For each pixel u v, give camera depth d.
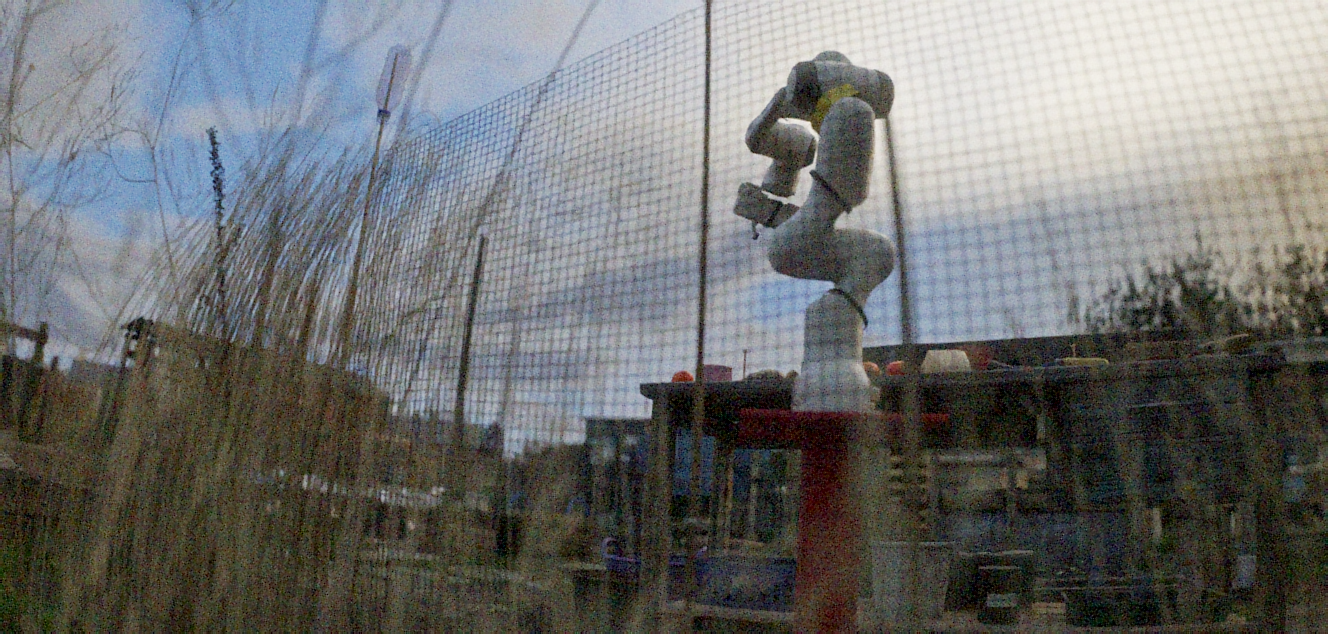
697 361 0.840
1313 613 2.047
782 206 1.782
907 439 0.420
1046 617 1.436
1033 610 1.560
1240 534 5.752
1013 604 1.383
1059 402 1.436
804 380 1.214
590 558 5.769
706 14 0.990
